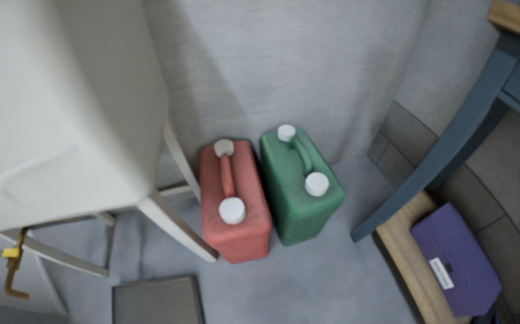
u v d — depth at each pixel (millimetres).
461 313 263
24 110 83
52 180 144
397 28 466
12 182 115
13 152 97
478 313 212
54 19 68
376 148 946
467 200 456
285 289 578
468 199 452
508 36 99
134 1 211
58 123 109
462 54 365
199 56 412
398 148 787
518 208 261
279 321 499
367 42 494
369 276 583
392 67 597
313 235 660
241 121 611
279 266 638
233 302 545
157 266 616
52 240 605
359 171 952
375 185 883
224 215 392
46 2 55
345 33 458
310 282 591
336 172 950
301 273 616
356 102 695
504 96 139
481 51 297
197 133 590
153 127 285
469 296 254
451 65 421
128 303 471
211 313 513
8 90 65
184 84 454
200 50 401
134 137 210
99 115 141
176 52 384
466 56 354
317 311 516
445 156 274
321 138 803
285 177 506
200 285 581
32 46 61
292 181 496
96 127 140
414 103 638
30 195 141
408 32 482
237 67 467
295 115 660
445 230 381
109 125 157
